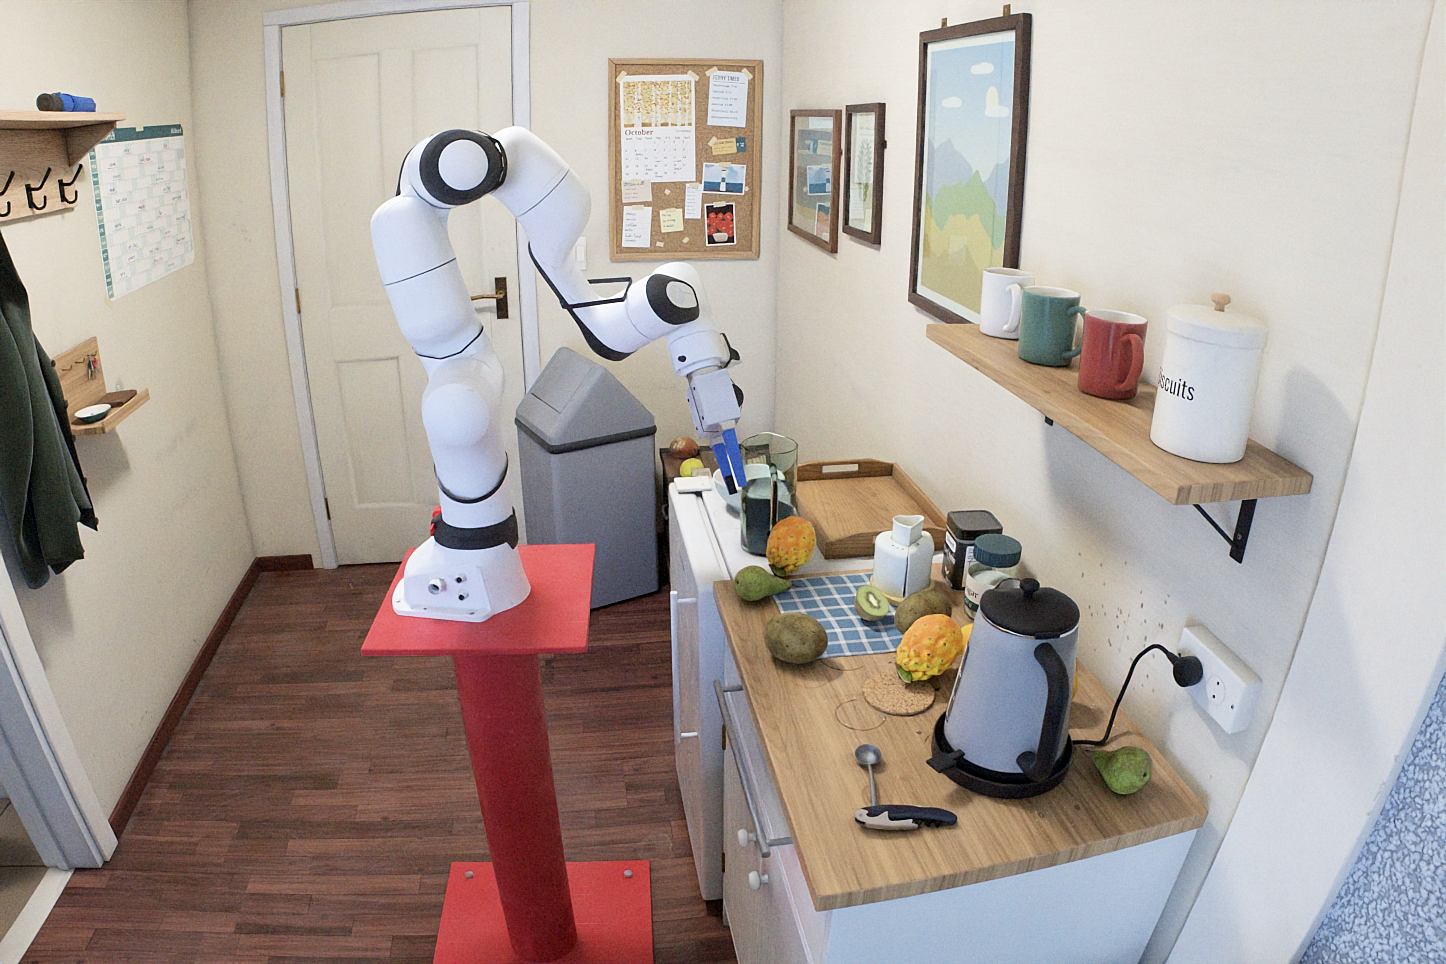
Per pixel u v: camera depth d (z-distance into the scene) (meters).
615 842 2.071
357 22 2.586
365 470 3.209
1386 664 0.689
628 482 2.973
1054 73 1.236
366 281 2.945
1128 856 0.964
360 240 2.886
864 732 1.136
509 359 3.145
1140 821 0.955
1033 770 0.943
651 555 3.125
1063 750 1.035
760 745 1.269
